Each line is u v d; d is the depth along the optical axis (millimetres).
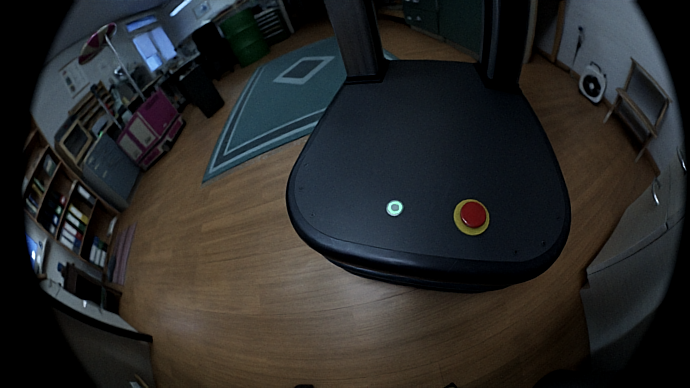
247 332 389
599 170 340
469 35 835
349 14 305
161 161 1384
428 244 199
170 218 774
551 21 618
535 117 259
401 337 332
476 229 190
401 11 1632
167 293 494
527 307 269
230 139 1014
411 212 227
